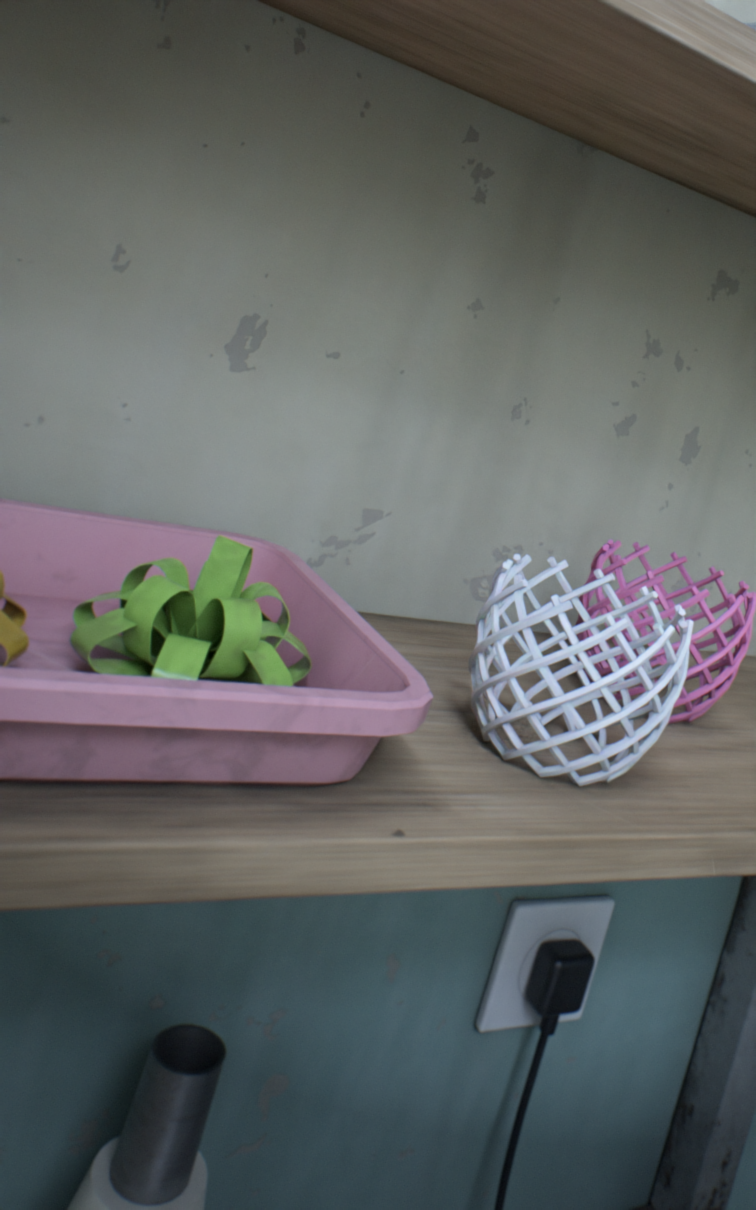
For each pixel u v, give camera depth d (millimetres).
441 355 642
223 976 618
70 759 352
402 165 613
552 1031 720
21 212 512
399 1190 705
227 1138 633
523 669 465
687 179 688
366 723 393
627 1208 823
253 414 585
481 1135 736
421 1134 709
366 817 394
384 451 630
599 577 552
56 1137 578
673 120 536
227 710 364
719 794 520
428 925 690
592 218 688
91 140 524
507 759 484
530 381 679
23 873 317
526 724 533
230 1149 635
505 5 426
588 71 490
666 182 716
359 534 629
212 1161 630
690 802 499
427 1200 719
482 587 679
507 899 722
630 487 733
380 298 617
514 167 653
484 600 681
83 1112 584
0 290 511
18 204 511
